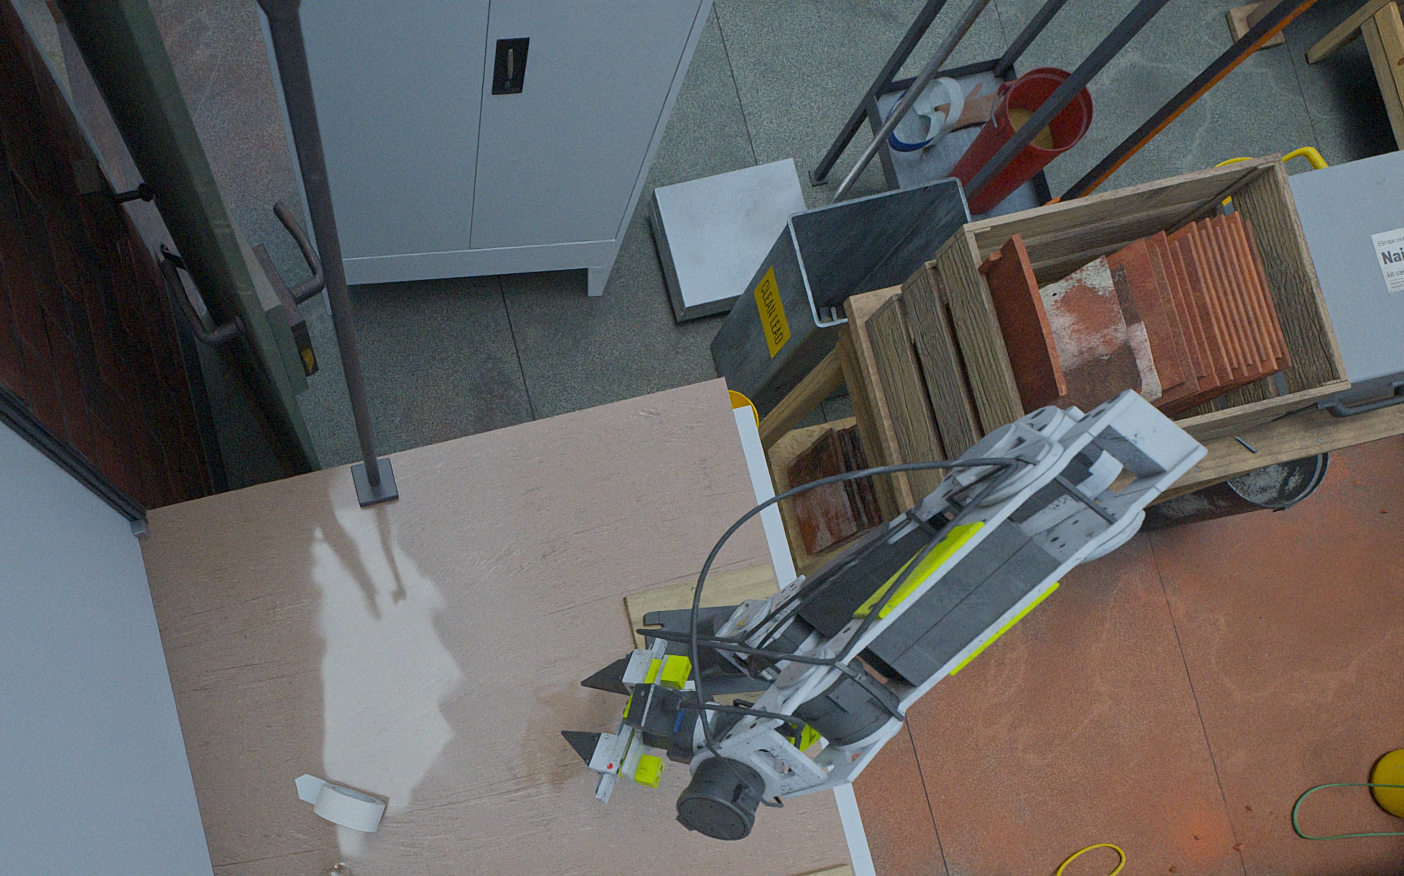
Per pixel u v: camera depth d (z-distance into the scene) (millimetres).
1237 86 1758
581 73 1144
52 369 801
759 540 792
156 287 1404
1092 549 362
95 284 1025
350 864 772
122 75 525
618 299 1720
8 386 682
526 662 784
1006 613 380
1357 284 943
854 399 1154
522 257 1562
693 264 1641
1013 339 867
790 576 793
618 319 1718
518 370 1708
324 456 1697
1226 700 1687
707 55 1749
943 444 1054
